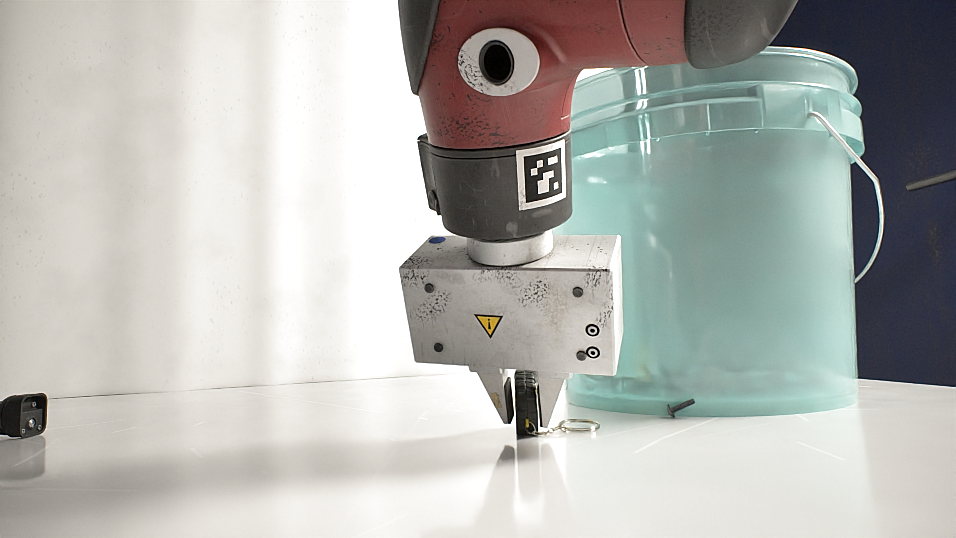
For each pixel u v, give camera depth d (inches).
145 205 34.33
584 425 18.08
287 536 9.36
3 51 33.06
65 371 32.47
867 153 58.05
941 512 9.34
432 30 12.03
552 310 14.38
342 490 11.88
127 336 33.43
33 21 33.67
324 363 36.23
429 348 15.81
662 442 15.25
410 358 37.80
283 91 37.19
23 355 31.84
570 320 14.34
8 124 32.74
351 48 38.71
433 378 35.53
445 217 14.30
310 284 36.55
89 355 32.95
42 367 32.10
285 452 15.75
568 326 14.42
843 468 12.13
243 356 35.02
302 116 37.47
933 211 51.03
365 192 38.02
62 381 32.37
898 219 54.63
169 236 34.42
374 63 39.16
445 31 11.93
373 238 37.93
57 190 33.21
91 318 33.16
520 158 12.87
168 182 34.72
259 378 35.02
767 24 9.67
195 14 36.16
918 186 49.52
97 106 34.32
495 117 12.46
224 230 35.45
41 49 33.66
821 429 16.15
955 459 12.50
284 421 21.07
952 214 49.29
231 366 34.79
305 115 37.54
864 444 14.19
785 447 14.18
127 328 33.47
